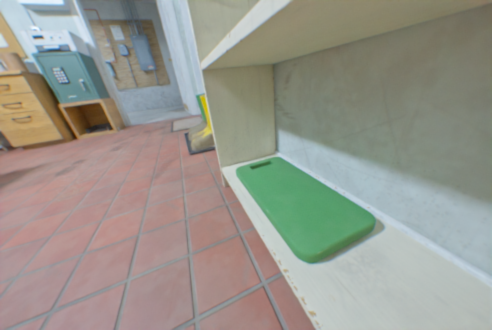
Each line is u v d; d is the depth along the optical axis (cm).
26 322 35.0
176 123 224.7
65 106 191.1
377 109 33.0
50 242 54.9
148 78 459.4
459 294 23.7
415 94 27.2
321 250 29.1
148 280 40.2
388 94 30.6
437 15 21.4
